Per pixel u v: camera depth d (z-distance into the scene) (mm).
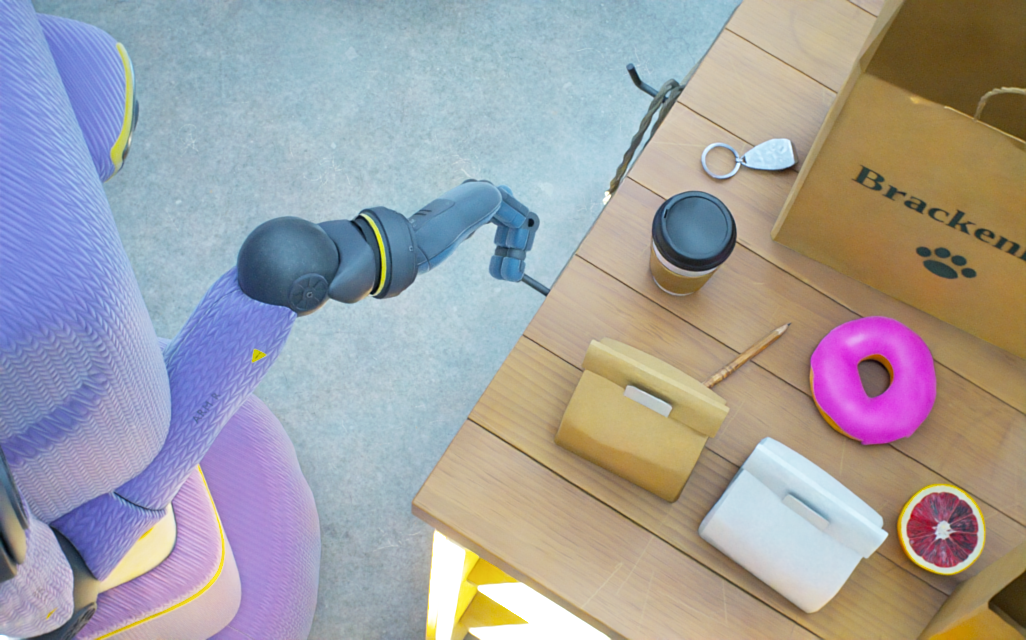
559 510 1500
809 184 1462
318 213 2547
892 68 1536
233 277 1325
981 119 1545
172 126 2572
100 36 1194
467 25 2649
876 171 1385
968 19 1429
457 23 2649
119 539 1329
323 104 2597
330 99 2600
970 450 1538
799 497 1361
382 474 2440
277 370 2475
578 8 2668
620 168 1813
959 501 1489
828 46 1645
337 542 2409
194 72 2599
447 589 1806
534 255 2548
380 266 1332
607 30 2661
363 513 2423
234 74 2602
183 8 2628
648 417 1403
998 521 1521
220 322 1302
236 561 2211
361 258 1319
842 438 1534
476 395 2482
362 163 2574
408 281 1348
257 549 2217
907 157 1342
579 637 1760
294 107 2593
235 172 2557
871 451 1532
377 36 2634
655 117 2624
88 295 1049
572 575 1485
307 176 2562
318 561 2338
